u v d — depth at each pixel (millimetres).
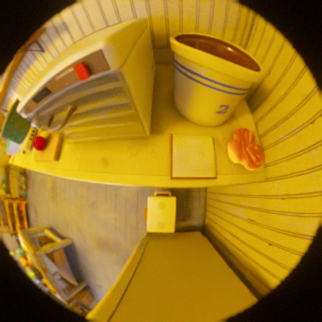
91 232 1092
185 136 331
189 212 1085
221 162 311
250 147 267
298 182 131
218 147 323
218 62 118
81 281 776
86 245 1037
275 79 164
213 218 840
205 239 754
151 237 882
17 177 1101
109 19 161
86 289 622
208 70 149
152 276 341
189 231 1027
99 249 1021
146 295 196
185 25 221
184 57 152
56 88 101
